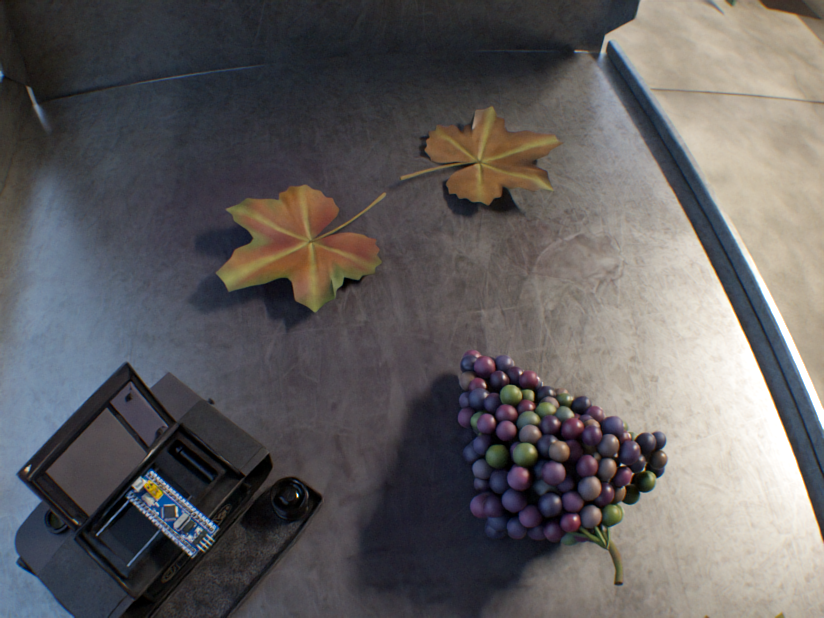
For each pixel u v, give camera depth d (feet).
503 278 1.616
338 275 1.571
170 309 1.536
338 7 1.956
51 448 1.065
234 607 1.166
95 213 1.702
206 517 1.126
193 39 1.954
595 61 2.175
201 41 1.967
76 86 1.992
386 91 2.008
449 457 1.360
